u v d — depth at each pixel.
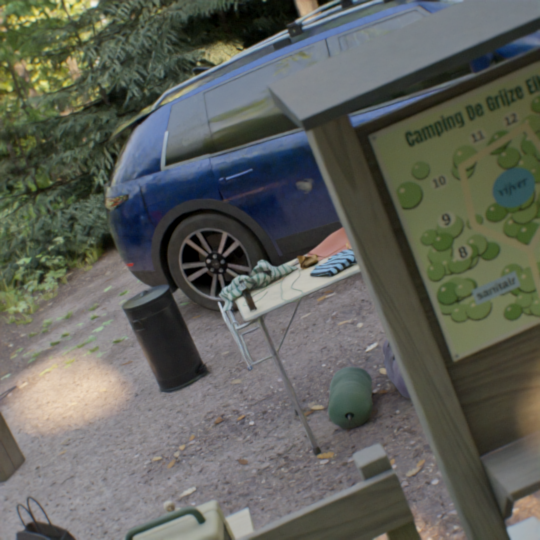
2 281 10.943
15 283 11.144
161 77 10.773
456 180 1.668
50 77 12.696
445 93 1.640
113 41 10.391
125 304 5.653
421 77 1.457
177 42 10.373
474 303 1.719
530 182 1.687
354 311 5.698
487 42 1.459
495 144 1.664
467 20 1.569
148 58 10.378
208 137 6.302
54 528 3.942
